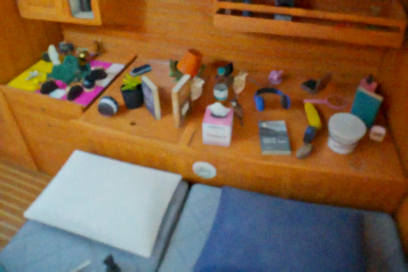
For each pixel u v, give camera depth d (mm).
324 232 852
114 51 1916
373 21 1218
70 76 1562
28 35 1672
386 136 1200
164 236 980
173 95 1208
